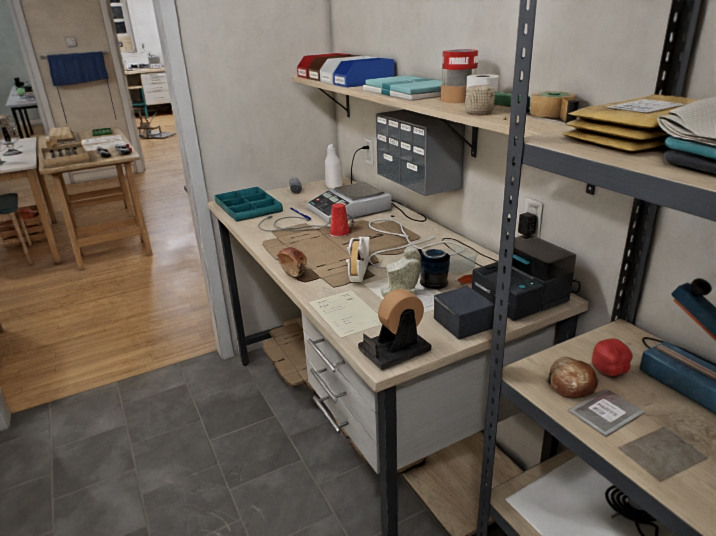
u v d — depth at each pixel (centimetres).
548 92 141.1
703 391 110.4
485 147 176.8
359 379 138.3
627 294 140.4
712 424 107.5
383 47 216.0
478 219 188.9
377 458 140.9
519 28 93.5
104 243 440.8
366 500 202.9
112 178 614.7
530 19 91.0
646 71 122.9
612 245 142.3
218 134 244.0
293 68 249.4
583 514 136.1
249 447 229.6
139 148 624.9
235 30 231.4
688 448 102.1
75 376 279.6
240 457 224.7
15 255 425.5
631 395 116.1
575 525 133.3
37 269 400.3
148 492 210.4
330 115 266.8
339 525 193.6
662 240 129.3
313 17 245.3
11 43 881.7
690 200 74.5
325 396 167.0
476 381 148.9
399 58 207.9
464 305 138.3
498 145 171.2
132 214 493.3
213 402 256.9
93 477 218.3
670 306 131.7
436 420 146.8
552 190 155.9
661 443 103.5
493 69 165.2
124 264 402.3
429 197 212.6
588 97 137.9
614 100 131.7
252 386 266.8
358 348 135.9
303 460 221.9
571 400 115.4
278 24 239.1
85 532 195.1
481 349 137.2
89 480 216.9
